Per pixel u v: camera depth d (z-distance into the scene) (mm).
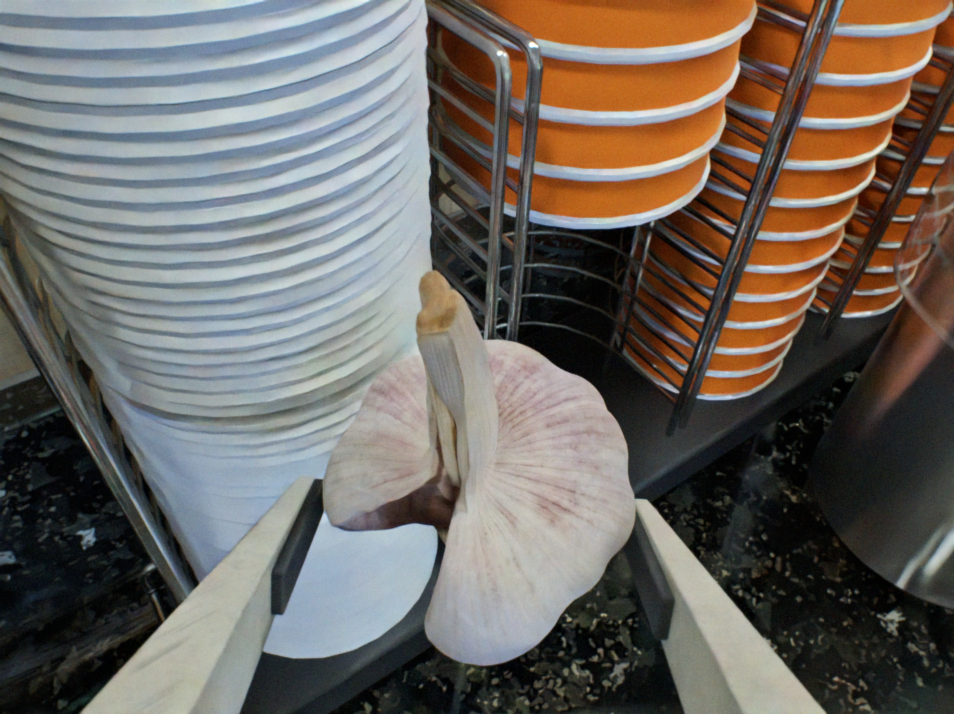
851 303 358
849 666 275
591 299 369
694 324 279
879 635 284
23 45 94
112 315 133
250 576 105
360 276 141
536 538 115
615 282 296
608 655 275
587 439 123
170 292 125
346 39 109
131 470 200
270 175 114
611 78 160
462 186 197
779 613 289
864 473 291
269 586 111
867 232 329
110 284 126
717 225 240
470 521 114
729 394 321
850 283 320
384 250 142
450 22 144
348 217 129
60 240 122
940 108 261
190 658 87
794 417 361
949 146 296
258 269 125
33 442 228
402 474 119
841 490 307
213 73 100
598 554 122
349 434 130
